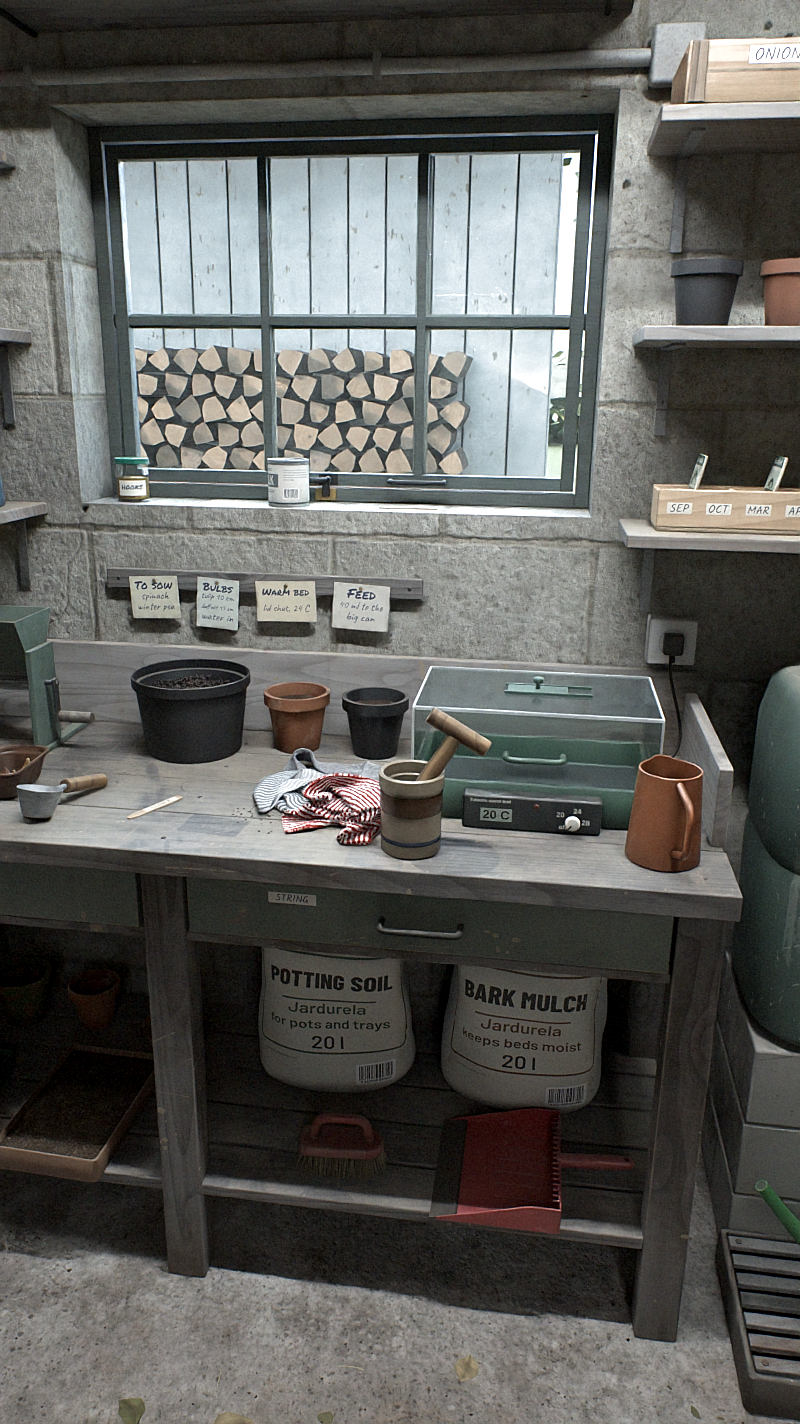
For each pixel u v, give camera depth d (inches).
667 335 61.06
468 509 78.06
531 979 72.59
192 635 81.12
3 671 74.72
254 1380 63.87
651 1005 81.37
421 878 58.10
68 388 76.70
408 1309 68.96
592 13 64.59
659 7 63.96
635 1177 70.19
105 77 69.04
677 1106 61.36
